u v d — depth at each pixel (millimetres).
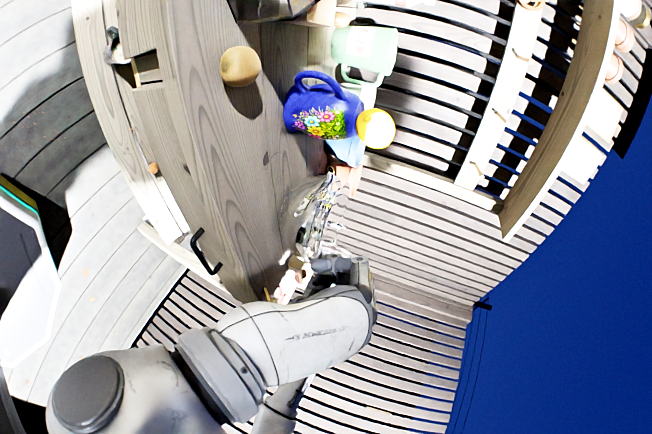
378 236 1076
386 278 1291
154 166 609
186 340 97
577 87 246
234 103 244
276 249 533
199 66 172
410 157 739
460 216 804
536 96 399
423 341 1055
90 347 607
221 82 210
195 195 311
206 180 251
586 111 232
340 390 888
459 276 1035
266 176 383
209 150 238
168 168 294
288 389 362
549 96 373
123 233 785
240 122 270
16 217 191
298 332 125
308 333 128
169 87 166
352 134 357
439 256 997
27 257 233
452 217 824
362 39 370
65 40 217
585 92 221
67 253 504
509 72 366
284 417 321
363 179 899
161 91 188
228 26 174
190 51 153
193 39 148
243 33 198
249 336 113
